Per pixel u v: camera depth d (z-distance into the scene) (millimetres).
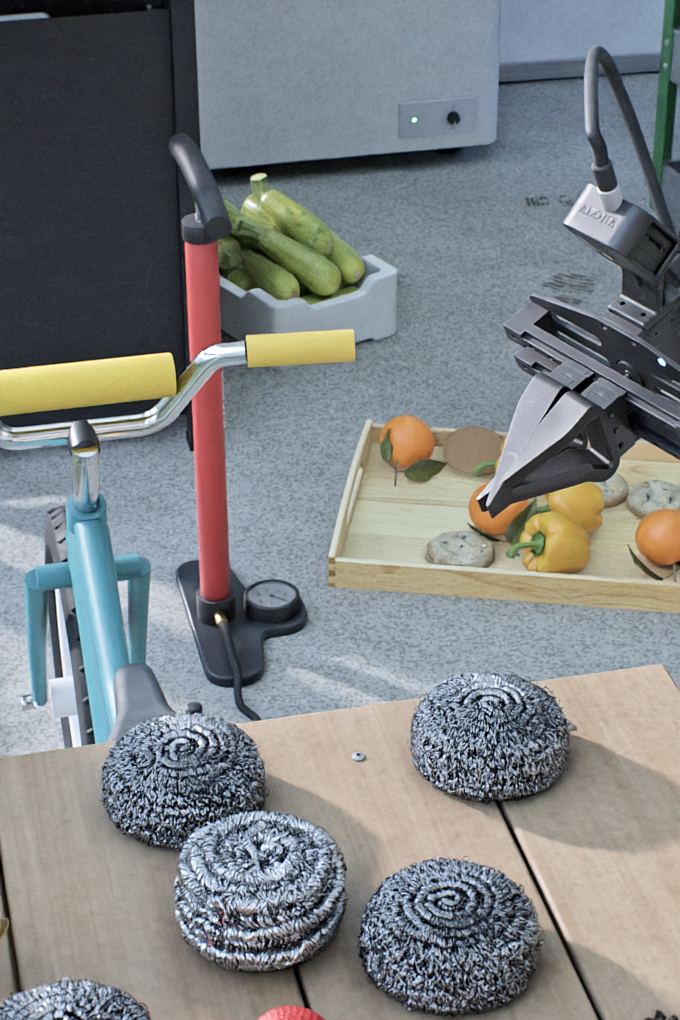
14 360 2984
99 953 980
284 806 1071
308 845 983
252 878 953
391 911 957
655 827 1056
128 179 2886
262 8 3799
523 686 1102
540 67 4433
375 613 2742
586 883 1020
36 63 2775
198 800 1036
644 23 4432
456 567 2758
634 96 4376
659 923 996
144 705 1665
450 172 4027
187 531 2917
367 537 2875
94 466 1929
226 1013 947
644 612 2741
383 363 3348
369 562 2769
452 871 976
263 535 2907
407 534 2881
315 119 3930
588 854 1038
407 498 2963
